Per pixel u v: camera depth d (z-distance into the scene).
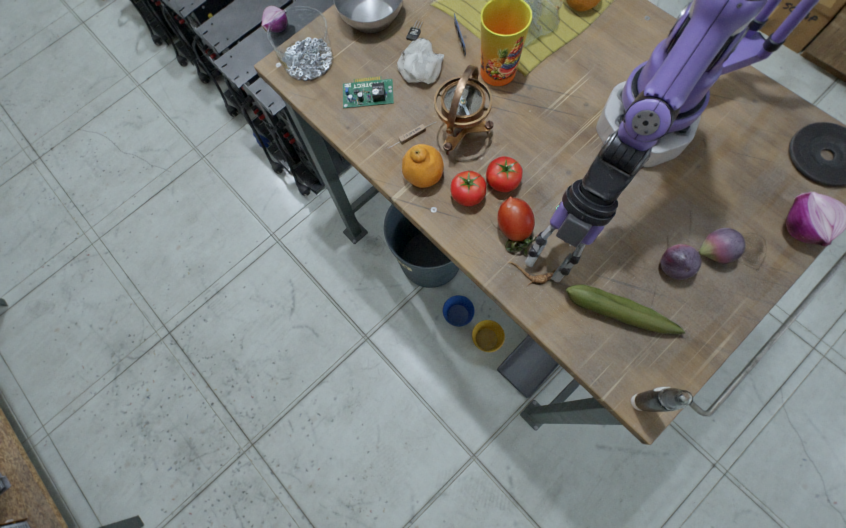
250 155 1.835
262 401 1.526
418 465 1.428
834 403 1.394
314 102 0.867
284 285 1.650
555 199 0.767
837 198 0.731
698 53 0.448
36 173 1.885
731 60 0.722
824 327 1.465
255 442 1.486
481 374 1.500
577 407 0.925
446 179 0.795
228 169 1.822
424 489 1.405
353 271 1.647
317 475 1.441
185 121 1.911
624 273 0.719
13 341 1.660
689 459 1.376
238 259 1.696
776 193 0.741
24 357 1.637
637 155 0.529
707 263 0.714
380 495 1.409
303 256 1.680
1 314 1.697
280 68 0.898
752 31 0.721
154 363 1.595
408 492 1.406
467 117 0.723
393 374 1.522
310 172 1.756
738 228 0.728
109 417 1.547
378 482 1.421
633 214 0.749
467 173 0.748
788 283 0.695
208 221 1.755
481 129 0.798
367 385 1.517
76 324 1.662
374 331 1.572
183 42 1.879
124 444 1.515
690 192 0.753
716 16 0.424
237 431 1.501
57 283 1.720
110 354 1.617
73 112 1.970
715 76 0.630
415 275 1.460
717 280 0.705
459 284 1.602
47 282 1.724
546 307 0.712
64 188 1.851
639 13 0.874
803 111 0.783
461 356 1.523
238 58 1.375
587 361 0.682
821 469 1.341
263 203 1.762
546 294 0.718
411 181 0.762
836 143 0.753
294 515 1.409
